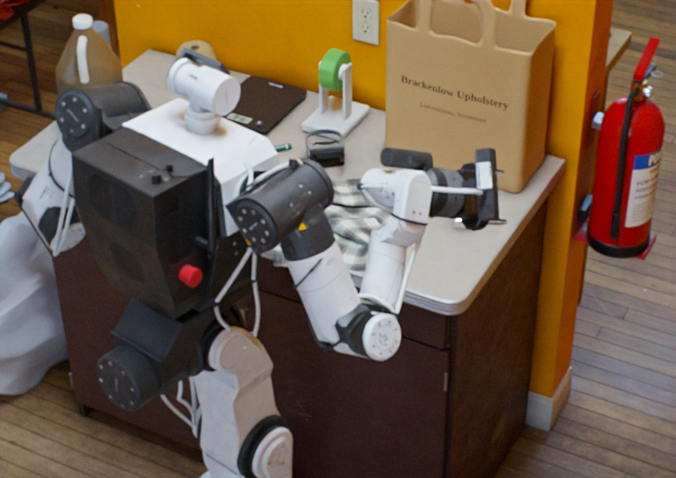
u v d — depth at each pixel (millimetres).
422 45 2981
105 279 3366
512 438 3640
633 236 3260
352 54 3344
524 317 3398
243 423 2728
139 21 3619
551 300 3464
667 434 3694
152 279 2317
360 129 3310
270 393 2763
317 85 3449
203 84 2273
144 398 2435
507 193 3089
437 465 3155
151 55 3611
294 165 2234
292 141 3270
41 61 5360
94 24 3326
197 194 2259
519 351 3447
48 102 5112
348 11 3280
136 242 2264
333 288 2266
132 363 2421
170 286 2298
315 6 3319
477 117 3018
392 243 2354
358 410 3182
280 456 2796
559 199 3283
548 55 2990
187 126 2361
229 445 2762
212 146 2307
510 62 2902
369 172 2419
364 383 3122
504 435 3552
